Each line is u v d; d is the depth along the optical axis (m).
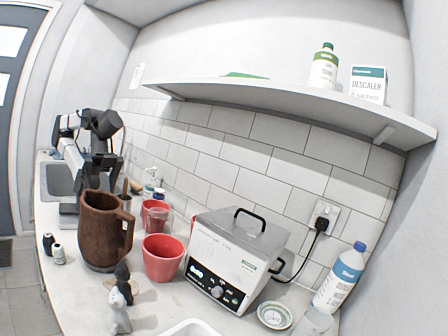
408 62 0.318
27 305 0.444
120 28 1.051
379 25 0.350
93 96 1.149
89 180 0.399
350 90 0.382
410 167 0.322
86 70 1.002
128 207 0.615
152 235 0.437
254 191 0.625
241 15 0.658
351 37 0.424
